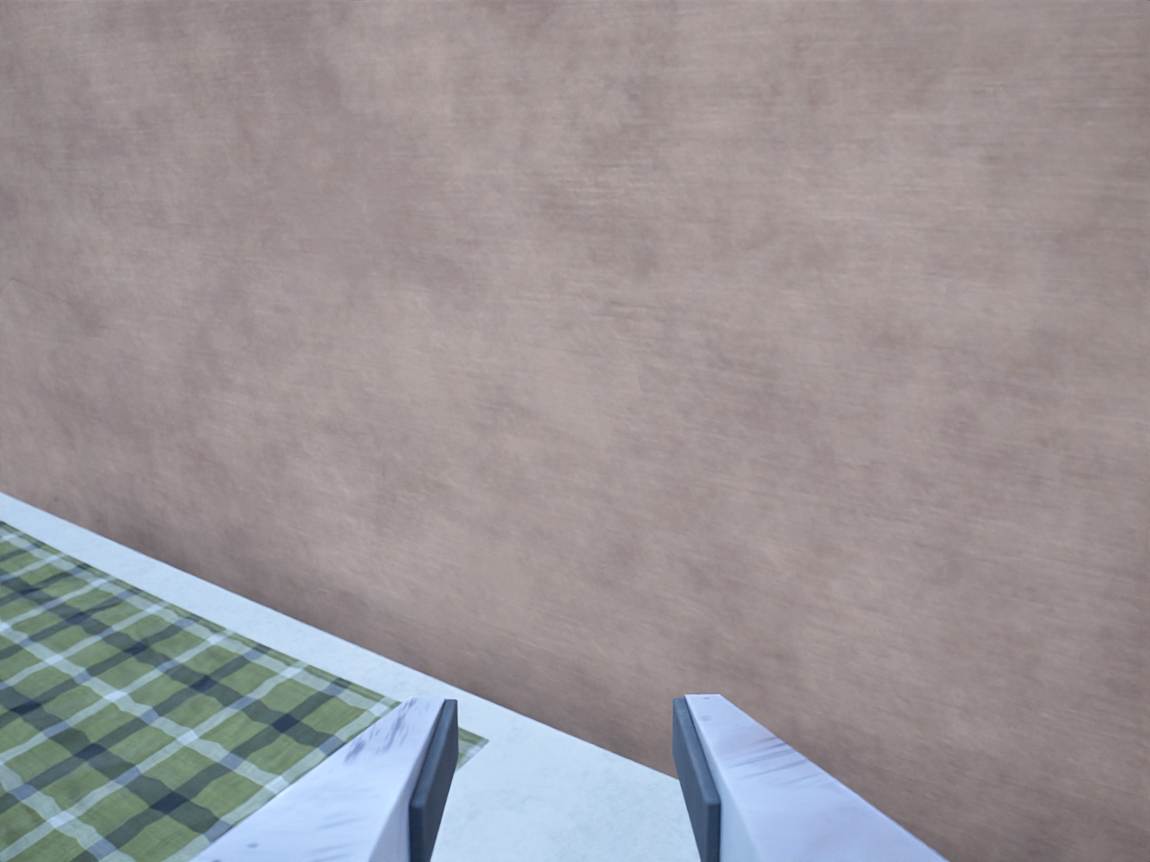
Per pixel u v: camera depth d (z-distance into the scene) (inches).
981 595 18.99
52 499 42.53
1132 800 18.65
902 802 21.85
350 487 29.51
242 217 27.93
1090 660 18.16
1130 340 15.86
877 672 21.01
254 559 34.27
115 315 33.91
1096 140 15.12
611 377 22.32
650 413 22.05
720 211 19.29
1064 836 19.78
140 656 25.84
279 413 30.27
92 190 31.98
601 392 22.64
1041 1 14.87
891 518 19.52
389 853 3.52
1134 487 16.63
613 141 20.11
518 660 27.84
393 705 23.62
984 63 15.64
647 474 22.73
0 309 39.00
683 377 21.19
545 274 22.36
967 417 17.90
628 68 19.32
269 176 26.63
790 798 3.71
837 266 18.31
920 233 17.21
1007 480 17.88
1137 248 15.32
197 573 37.10
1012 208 16.19
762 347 19.83
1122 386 16.18
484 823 19.62
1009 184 16.08
